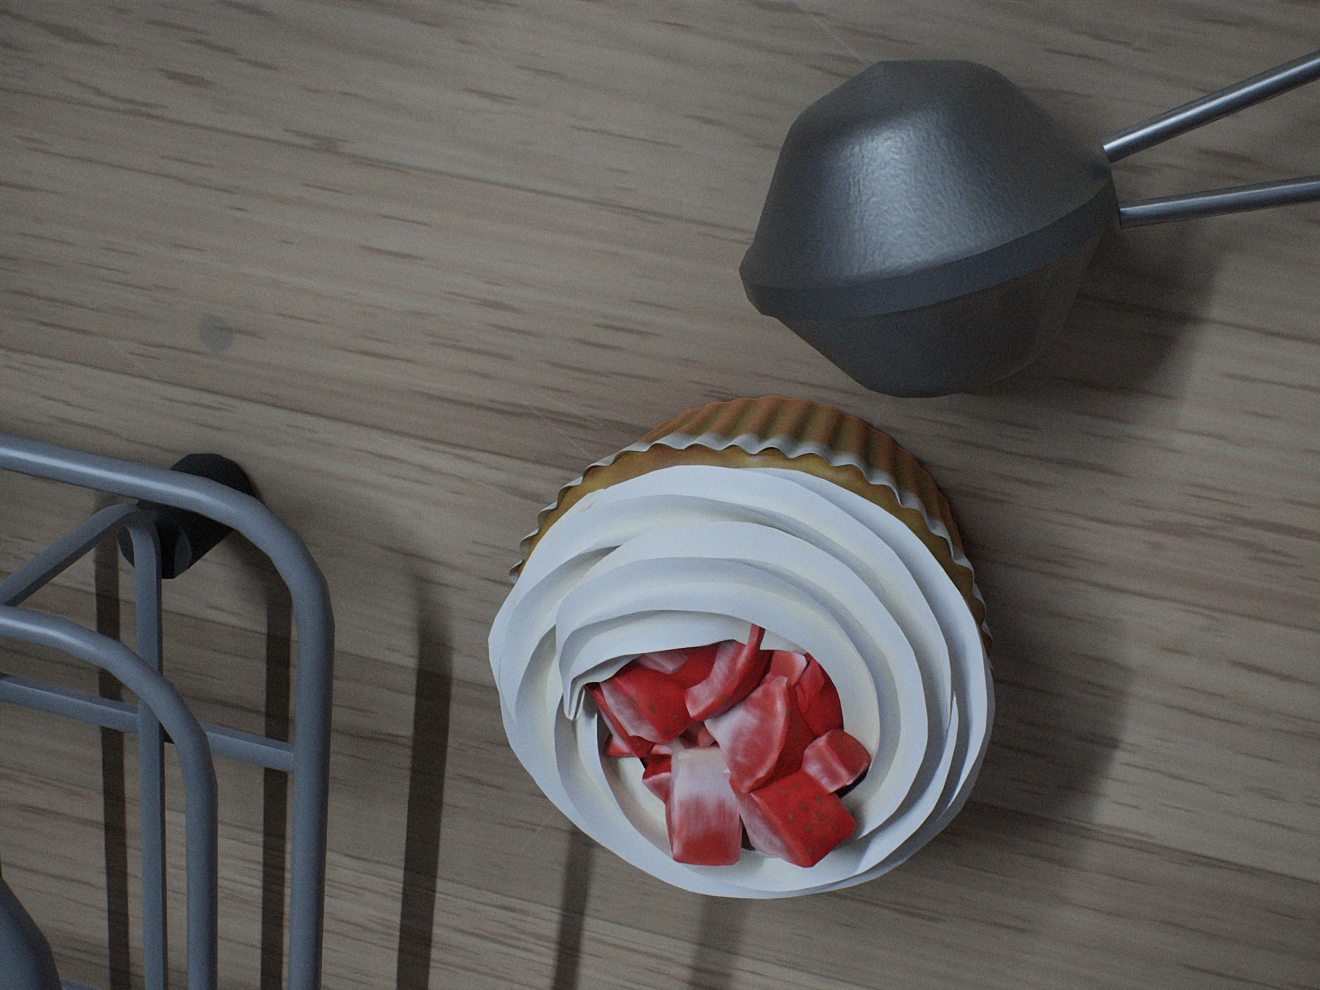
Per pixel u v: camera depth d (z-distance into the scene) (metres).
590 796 0.233
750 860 0.232
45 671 0.303
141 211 0.259
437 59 0.238
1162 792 0.262
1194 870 0.267
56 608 0.296
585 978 0.306
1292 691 0.250
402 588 0.278
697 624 0.209
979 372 0.203
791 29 0.225
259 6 0.241
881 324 0.195
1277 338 0.228
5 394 0.279
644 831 0.231
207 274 0.261
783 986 0.296
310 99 0.245
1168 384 0.235
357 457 0.269
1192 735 0.257
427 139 0.244
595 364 0.253
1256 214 0.222
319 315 0.260
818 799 0.217
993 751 0.266
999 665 0.259
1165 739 0.258
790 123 0.231
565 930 0.302
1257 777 0.258
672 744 0.226
